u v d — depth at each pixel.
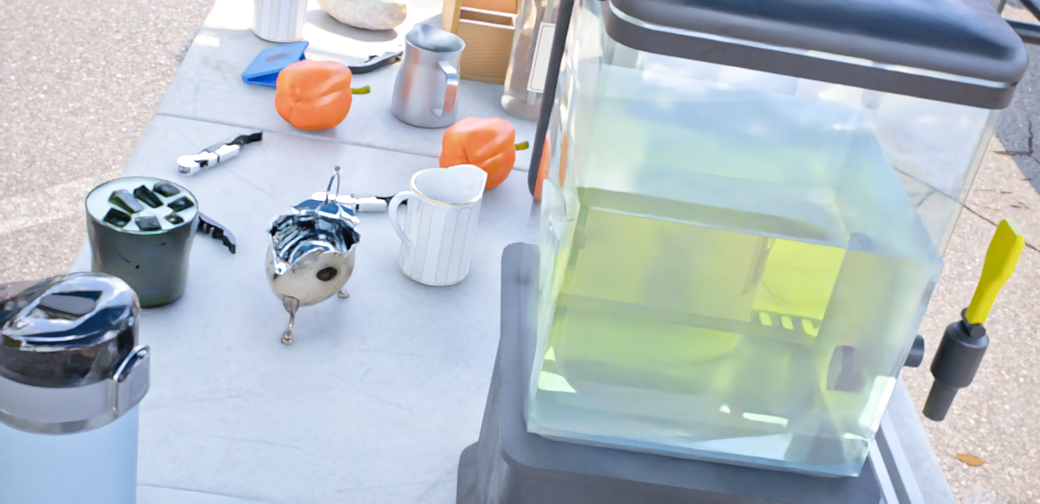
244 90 1.478
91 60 3.141
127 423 0.685
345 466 0.973
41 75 3.028
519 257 0.904
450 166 1.334
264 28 1.596
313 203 1.145
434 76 1.449
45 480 0.669
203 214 1.216
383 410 1.037
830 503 0.737
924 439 1.138
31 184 2.620
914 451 1.119
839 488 0.750
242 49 1.571
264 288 1.152
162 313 1.094
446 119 1.482
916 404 2.519
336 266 1.080
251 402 1.017
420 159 1.412
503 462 0.779
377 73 1.582
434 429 1.029
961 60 0.615
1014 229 0.779
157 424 0.975
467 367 1.106
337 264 1.080
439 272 1.194
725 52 0.613
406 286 1.195
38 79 3.008
